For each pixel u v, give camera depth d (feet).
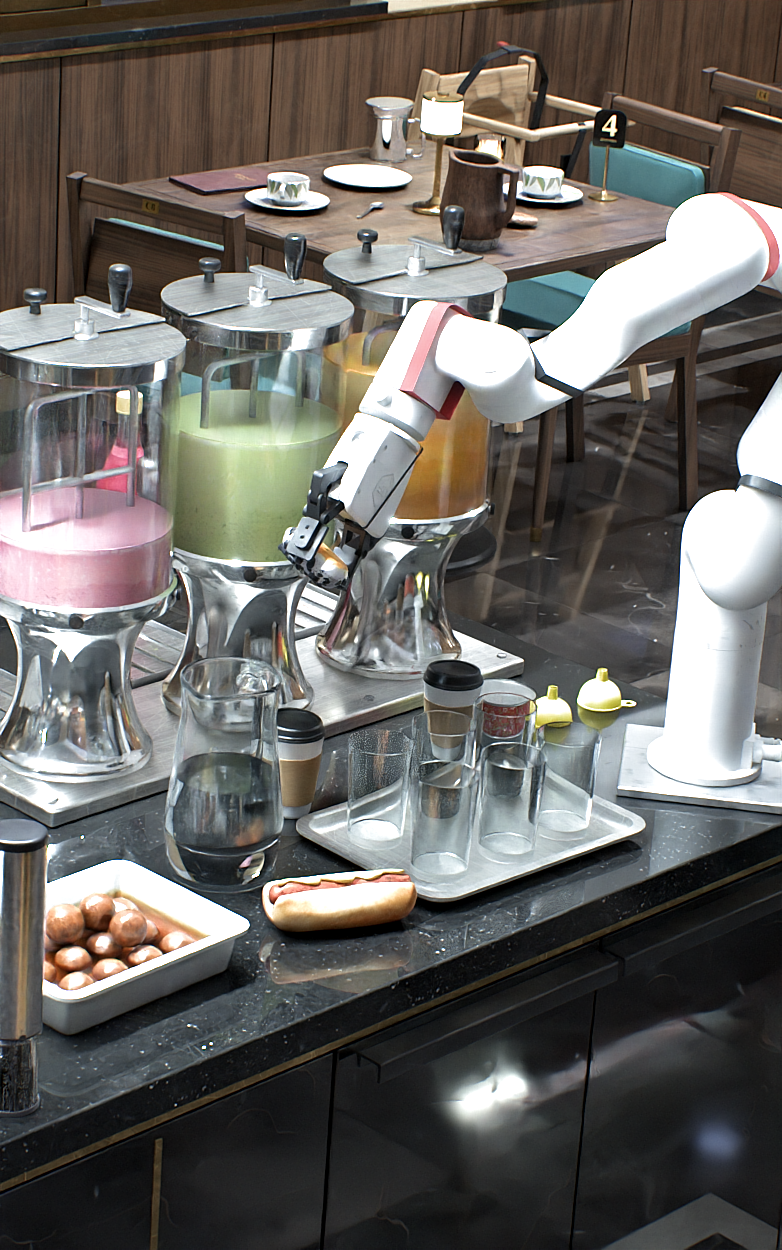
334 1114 9.710
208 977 9.505
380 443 10.314
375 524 10.446
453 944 9.841
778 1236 11.907
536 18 26.018
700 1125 11.258
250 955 9.682
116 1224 9.132
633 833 10.572
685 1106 11.147
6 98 22.307
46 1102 8.776
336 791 10.878
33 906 8.463
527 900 10.170
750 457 10.522
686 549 10.884
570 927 10.159
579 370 10.615
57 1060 8.999
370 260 11.464
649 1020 10.811
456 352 10.351
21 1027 8.586
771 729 19.283
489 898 10.165
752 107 28.456
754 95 23.754
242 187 21.183
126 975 9.163
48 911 9.424
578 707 11.740
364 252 11.552
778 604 21.372
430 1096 10.039
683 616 10.949
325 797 10.825
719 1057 11.208
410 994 9.660
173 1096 9.008
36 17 22.567
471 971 9.848
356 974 9.610
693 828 10.784
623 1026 10.708
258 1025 9.267
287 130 24.374
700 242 10.315
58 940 9.400
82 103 22.818
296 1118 9.580
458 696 11.023
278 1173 9.601
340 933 9.862
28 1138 8.626
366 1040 9.709
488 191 19.954
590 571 21.753
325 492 10.349
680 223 10.531
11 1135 8.600
